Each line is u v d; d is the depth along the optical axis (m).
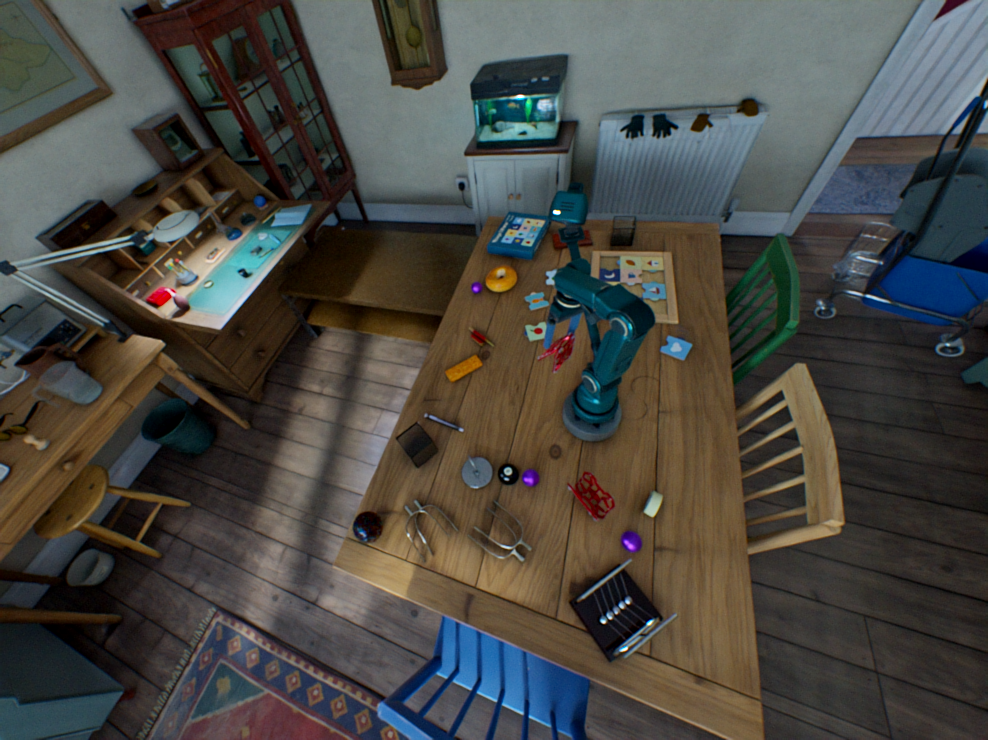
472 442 1.059
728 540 0.810
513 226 1.551
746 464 1.569
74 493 1.571
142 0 1.811
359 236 2.364
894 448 1.501
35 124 1.537
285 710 1.370
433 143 2.570
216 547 1.793
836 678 1.163
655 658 0.727
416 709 1.307
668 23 1.732
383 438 1.972
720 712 0.664
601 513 0.889
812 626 1.242
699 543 0.817
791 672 1.189
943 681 1.118
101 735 1.436
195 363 2.089
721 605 0.749
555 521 0.898
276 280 2.256
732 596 0.754
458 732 1.253
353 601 1.544
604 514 0.856
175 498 1.996
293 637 1.509
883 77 1.632
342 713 1.334
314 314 2.428
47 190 1.613
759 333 1.919
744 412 1.065
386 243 2.261
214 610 1.622
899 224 1.521
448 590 0.855
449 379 1.204
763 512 1.457
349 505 1.791
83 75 1.653
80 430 1.385
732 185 2.065
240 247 1.940
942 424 1.519
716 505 0.854
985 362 1.529
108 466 2.006
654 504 0.831
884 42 1.565
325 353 2.427
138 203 1.776
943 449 1.467
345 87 2.466
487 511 0.941
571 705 0.915
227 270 1.832
